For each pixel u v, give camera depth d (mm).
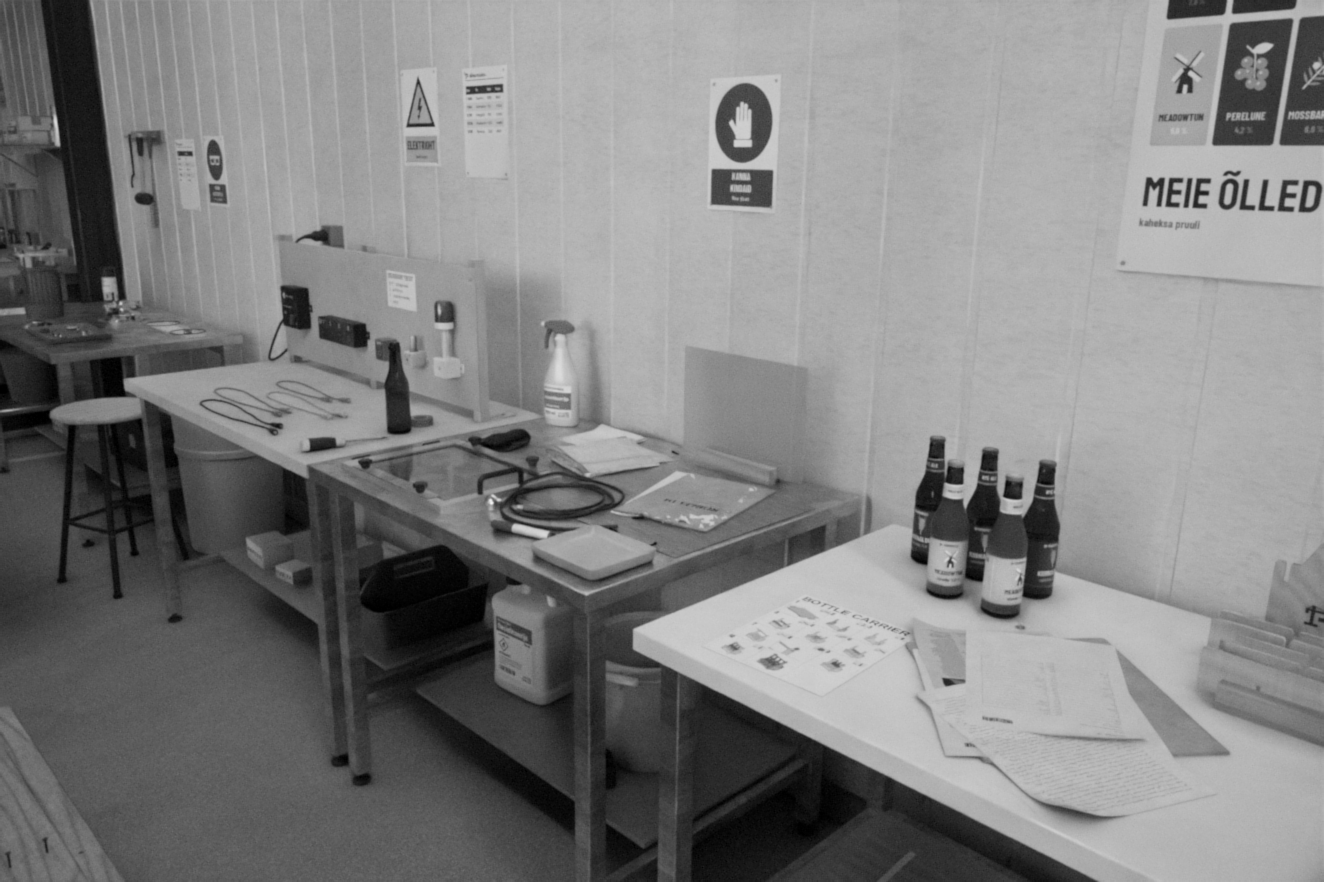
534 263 2813
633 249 2520
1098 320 1730
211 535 3849
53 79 5009
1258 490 1598
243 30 3837
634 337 2573
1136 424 1715
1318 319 1499
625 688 2115
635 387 2603
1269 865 1039
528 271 2839
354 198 3460
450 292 2649
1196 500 1667
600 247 2606
